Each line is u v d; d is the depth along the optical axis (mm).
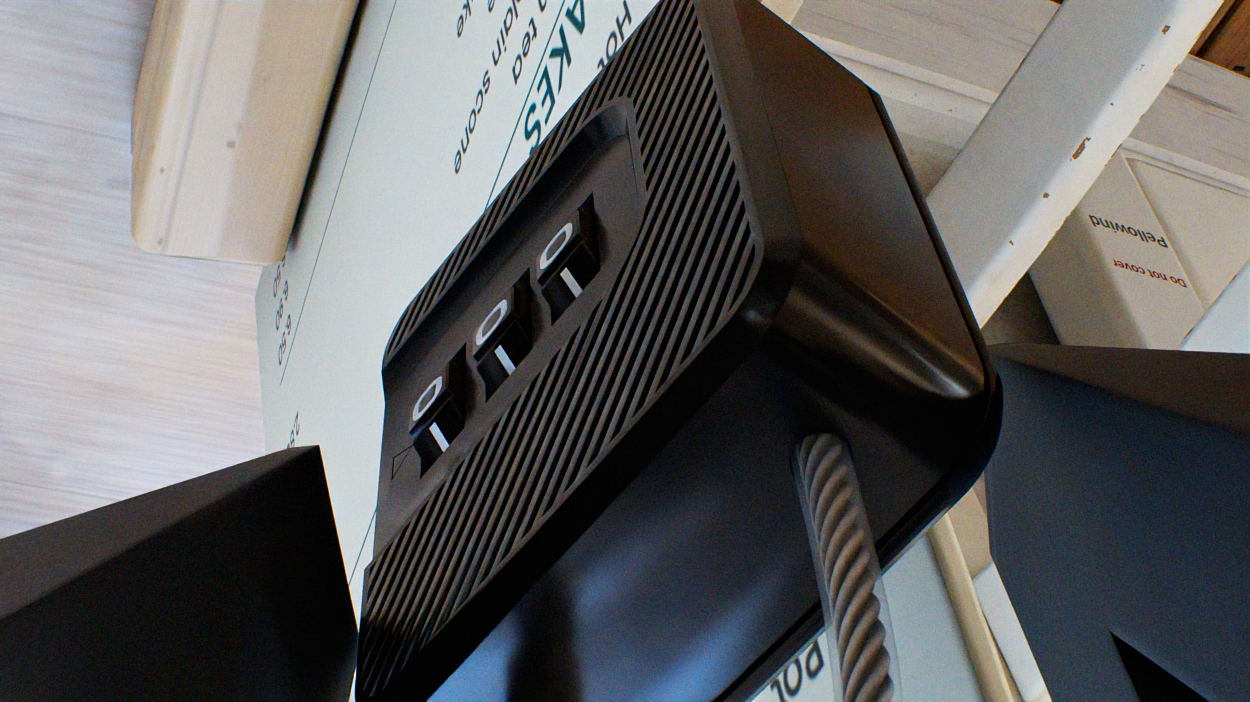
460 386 97
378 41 239
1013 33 1224
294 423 266
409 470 97
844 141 88
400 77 225
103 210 303
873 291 74
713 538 76
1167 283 960
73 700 57
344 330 240
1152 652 64
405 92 222
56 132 290
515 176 105
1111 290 932
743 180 78
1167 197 1039
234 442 351
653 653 79
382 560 90
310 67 251
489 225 104
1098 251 950
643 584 77
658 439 73
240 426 348
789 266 72
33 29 274
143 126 269
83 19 275
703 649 79
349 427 233
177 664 66
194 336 329
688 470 74
